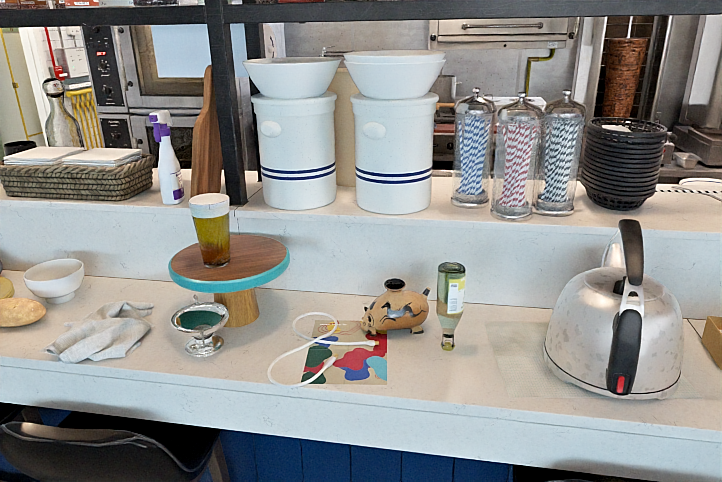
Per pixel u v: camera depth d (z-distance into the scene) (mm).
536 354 1116
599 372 971
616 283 1001
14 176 1434
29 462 1084
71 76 4661
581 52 3490
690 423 920
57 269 1418
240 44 1467
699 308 1225
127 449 1043
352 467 1486
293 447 1498
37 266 1383
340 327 1228
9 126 6035
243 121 3349
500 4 1084
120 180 1389
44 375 1147
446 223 1244
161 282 1459
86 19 1250
